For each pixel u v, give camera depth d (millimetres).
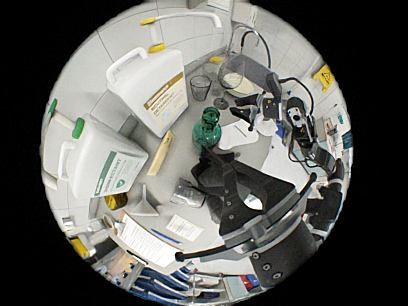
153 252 243
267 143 357
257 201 679
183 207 305
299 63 304
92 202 238
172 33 171
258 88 434
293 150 1141
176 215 297
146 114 207
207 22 180
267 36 307
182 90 266
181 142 356
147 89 161
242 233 52
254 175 91
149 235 268
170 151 349
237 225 58
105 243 363
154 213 246
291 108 124
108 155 155
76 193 75
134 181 322
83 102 110
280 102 145
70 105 67
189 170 334
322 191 102
